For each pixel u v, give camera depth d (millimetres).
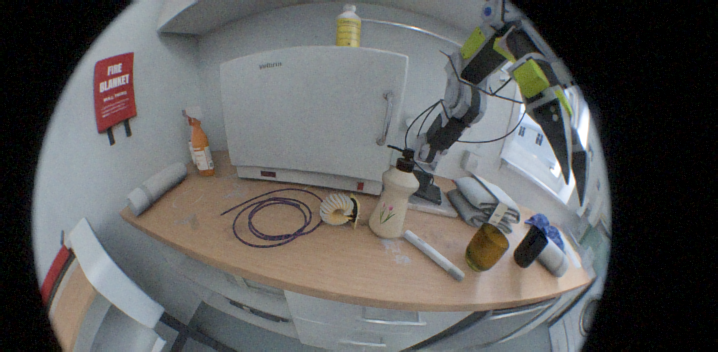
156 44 201
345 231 338
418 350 563
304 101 303
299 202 405
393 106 273
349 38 273
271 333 895
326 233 331
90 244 127
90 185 201
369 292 235
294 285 246
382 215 297
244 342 822
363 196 449
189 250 276
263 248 292
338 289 238
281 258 278
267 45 437
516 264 253
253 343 827
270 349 813
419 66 397
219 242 295
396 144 622
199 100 615
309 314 428
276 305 605
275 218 360
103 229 281
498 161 500
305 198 427
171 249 625
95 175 216
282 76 272
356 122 312
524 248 225
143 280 479
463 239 329
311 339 670
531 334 524
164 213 354
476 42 83
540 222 342
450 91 197
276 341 858
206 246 284
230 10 244
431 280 247
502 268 250
